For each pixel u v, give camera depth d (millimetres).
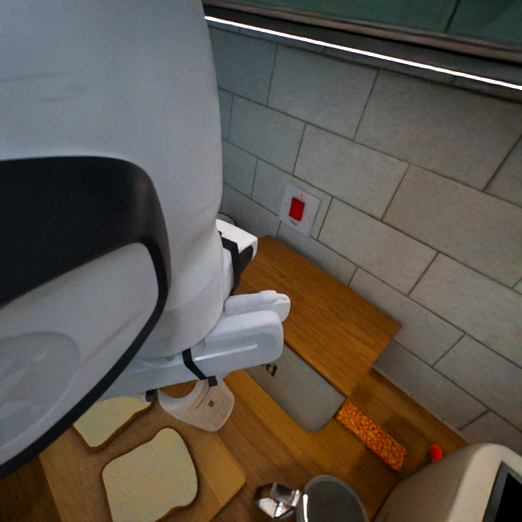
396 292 513
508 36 108
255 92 567
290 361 433
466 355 468
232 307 222
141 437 416
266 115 569
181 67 87
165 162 96
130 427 423
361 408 530
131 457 385
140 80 79
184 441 410
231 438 452
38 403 72
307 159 541
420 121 397
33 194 60
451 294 450
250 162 644
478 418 492
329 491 335
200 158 108
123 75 75
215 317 188
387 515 363
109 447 400
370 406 536
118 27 70
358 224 516
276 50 505
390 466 452
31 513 349
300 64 484
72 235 63
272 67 522
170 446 402
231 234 225
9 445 70
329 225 560
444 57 177
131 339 95
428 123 391
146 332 99
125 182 78
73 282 65
